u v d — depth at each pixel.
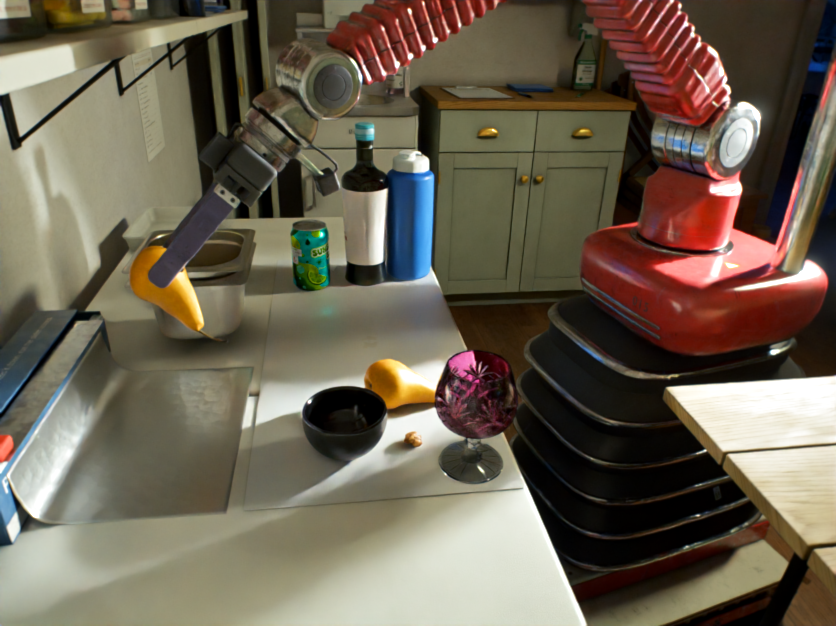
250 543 0.609
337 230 1.435
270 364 0.904
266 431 0.764
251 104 2.342
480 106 2.375
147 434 0.755
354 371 0.893
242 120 2.246
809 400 0.822
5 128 0.912
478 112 2.395
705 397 0.822
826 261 3.445
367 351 0.944
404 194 1.108
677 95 0.931
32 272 0.980
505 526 0.638
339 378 0.875
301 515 0.644
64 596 0.549
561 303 1.278
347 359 0.922
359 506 0.658
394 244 1.157
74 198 1.159
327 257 1.122
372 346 0.958
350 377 0.878
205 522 0.632
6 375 0.701
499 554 0.605
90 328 0.818
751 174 3.177
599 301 1.143
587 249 1.155
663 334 1.006
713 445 0.740
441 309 1.079
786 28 2.876
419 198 1.114
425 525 0.636
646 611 1.233
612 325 1.149
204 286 0.857
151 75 1.727
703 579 1.306
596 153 2.533
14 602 0.542
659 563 1.294
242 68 2.171
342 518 0.642
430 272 1.224
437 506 0.660
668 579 1.304
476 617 0.542
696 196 1.033
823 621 1.404
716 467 1.187
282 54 0.697
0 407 0.647
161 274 0.674
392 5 0.692
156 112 1.766
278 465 0.710
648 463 1.092
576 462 1.163
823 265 3.389
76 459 0.703
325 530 0.627
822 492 0.664
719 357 1.086
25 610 0.536
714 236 1.057
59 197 1.093
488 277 2.719
